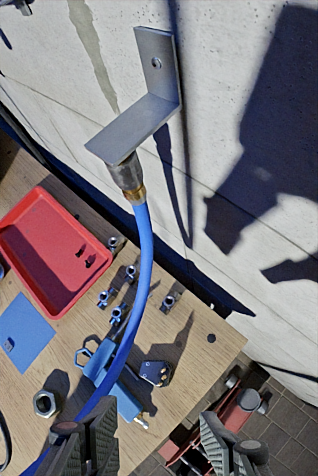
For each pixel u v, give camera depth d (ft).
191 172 0.727
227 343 1.302
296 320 1.009
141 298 0.952
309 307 0.820
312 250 0.574
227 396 3.286
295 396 3.276
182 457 2.827
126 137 0.489
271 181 0.507
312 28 0.232
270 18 0.258
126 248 1.641
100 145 0.492
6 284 1.679
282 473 2.825
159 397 1.241
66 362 1.392
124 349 0.923
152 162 0.863
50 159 2.668
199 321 1.377
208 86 0.430
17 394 1.345
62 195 1.927
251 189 0.580
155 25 0.390
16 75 1.162
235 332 1.319
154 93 0.530
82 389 1.314
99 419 0.434
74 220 1.685
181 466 2.887
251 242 0.787
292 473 2.793
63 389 1.327
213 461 0.436
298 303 0.866
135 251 1.622
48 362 1.407
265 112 0.386
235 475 0.353
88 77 0.697
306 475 2.734
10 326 1.539
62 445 0.317
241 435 3.186
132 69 0.538
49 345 1.450
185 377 1.265
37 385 1.355
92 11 0.455
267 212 0.602
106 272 1.593
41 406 1.269
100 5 0.426
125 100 0.669
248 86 0.370
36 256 1.725
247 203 0.638
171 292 1.472
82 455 0.360
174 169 0.789
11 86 1.412
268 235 0.678
